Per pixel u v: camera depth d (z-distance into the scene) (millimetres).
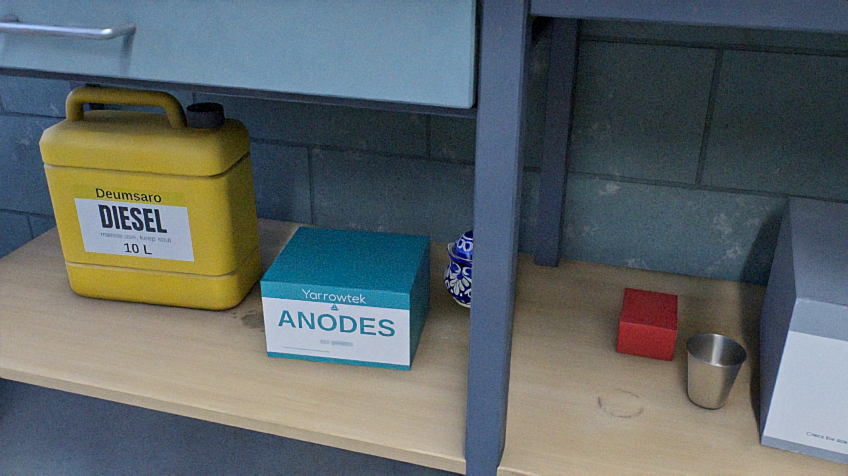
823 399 862
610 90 1220
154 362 1055
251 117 1422
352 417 953
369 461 1315
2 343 1093
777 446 906
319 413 960
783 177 1202
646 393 1000
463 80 693
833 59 1114
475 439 867
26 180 1638
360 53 709
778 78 1145
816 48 1114
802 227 985
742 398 992
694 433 931
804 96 1145
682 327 1143
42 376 1030
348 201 1439
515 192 732
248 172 1169
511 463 882
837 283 855
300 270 1041
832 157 1170
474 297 790
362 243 1116
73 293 1220
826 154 1170
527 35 679
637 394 998
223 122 1107
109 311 1173
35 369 1038
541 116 1269
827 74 1124
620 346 1076
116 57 784
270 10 717
